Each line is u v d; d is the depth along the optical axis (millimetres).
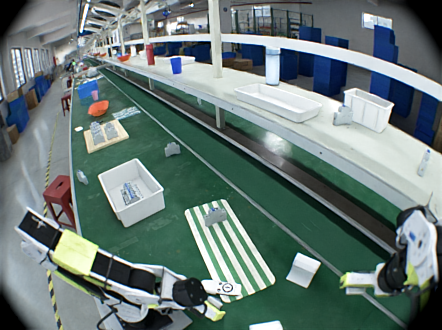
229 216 865
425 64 5099
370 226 726
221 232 804
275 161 1128
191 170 1127
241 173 1085
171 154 1245
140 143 1393
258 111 817
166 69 1656
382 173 480
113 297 402
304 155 1180
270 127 747
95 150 1359
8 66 3903
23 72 6256
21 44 5515
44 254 298
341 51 629
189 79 1290
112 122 1692
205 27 16086
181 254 733
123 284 354
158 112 1812
